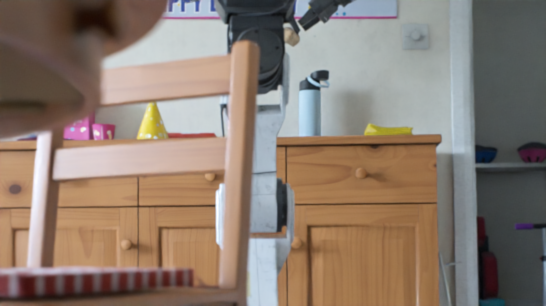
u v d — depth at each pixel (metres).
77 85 0.814
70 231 2.932
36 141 2.933
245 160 1.528
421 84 3.309
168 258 2.904
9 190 2.944
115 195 2.922
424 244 2.854
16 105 0.942
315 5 3.049
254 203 2.482
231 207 1.520
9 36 0.633
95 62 0.807
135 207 2.917
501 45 5.618
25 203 2.938
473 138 3.326
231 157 1.535
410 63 3.316
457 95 3.282
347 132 3.315
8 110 0.949
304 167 2.891
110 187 2.925
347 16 3.338
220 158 1.554
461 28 3.296
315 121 3.207
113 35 0.743
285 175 2.894
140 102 1.657
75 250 2.921
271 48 2.310
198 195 2.906
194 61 1.609
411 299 2.852
